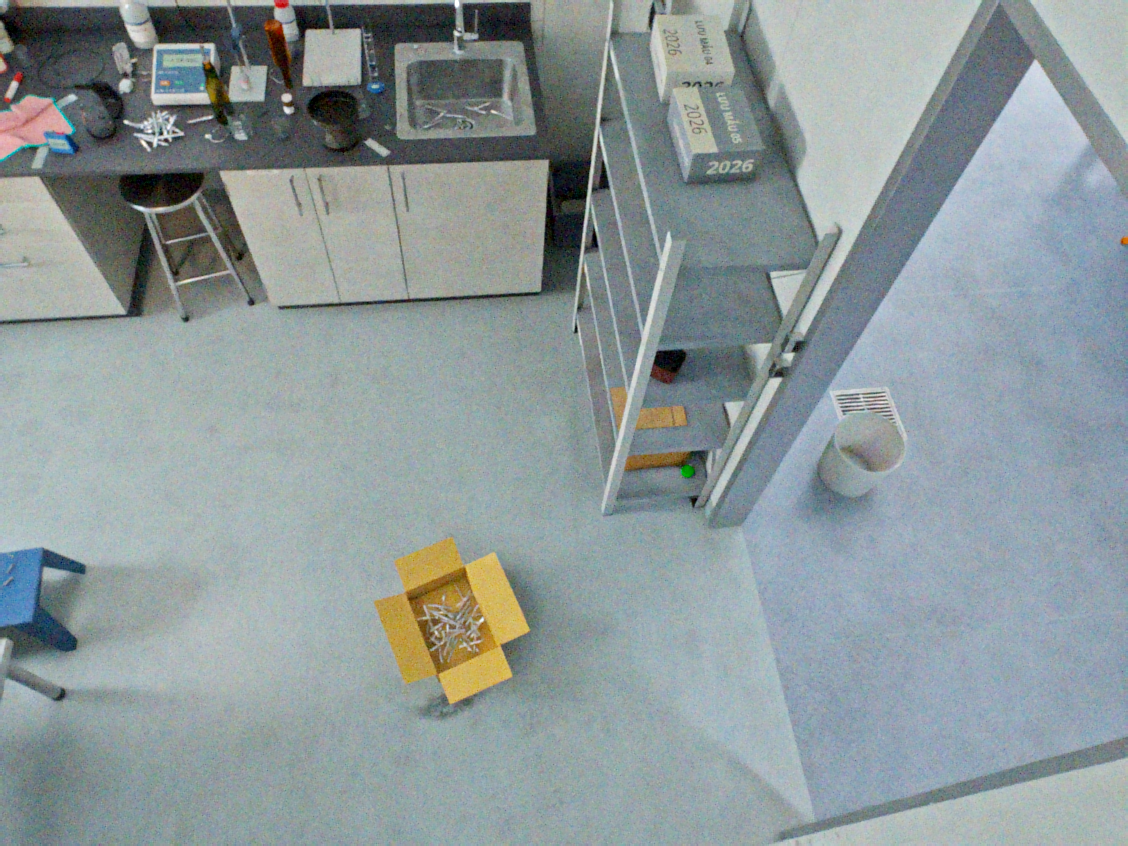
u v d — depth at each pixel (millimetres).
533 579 2957
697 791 2626
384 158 2754
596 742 2683
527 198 3036
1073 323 3731
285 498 3065
